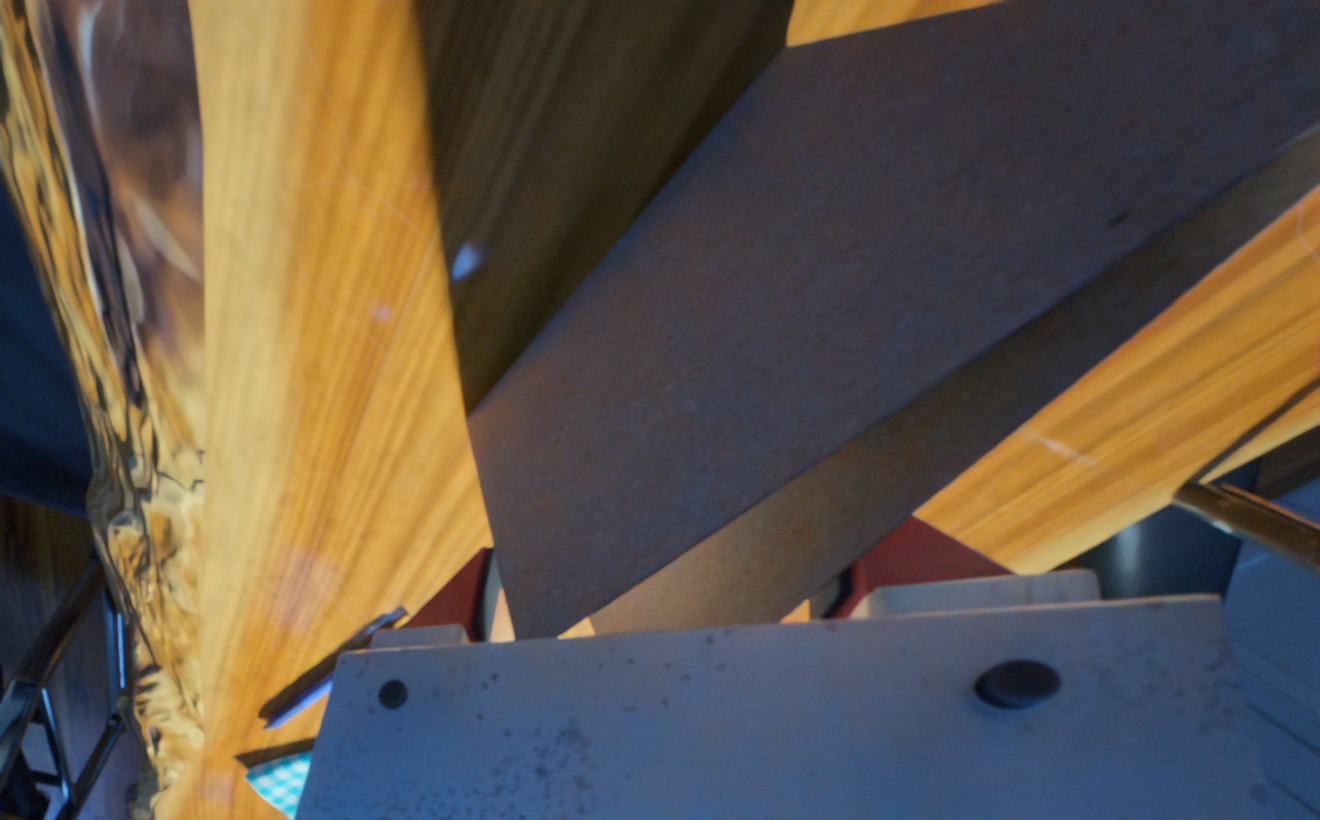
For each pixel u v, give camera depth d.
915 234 0.063
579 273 0.135
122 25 0.103
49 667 0.722
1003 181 0.057
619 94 0.110
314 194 0.121
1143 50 0.051
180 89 0.108
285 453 0.173
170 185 0.120
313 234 0.127
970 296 0.055
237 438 0.168
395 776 0.075
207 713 0.299
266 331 0.144
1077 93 0.055
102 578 0.848
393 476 0.181
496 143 0.115
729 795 0.055
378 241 0.129
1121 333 0.052
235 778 0.367
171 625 0.243
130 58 0.106
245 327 0.143
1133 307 0.051
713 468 0.073
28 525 0.851
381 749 0.078
